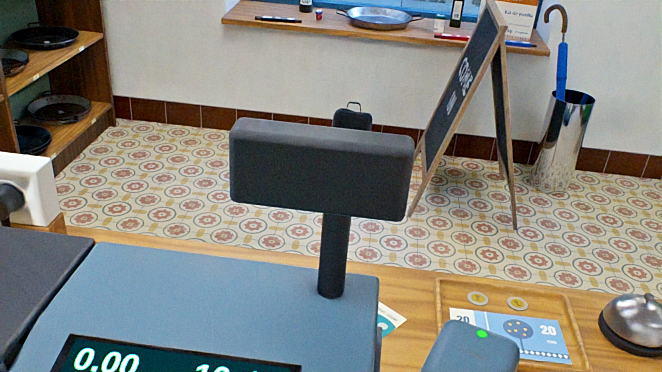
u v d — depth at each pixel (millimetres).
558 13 2871
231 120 3335
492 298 777
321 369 423
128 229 2491
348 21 3071
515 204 2622
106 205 2635
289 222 2619
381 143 414
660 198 3038
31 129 2819
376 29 2962
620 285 2394
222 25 3087
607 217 2841
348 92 3187
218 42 3133
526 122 3156
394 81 3129
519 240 2622
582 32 2901
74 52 2794
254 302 474
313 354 431
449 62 3047
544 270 2446
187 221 2571
